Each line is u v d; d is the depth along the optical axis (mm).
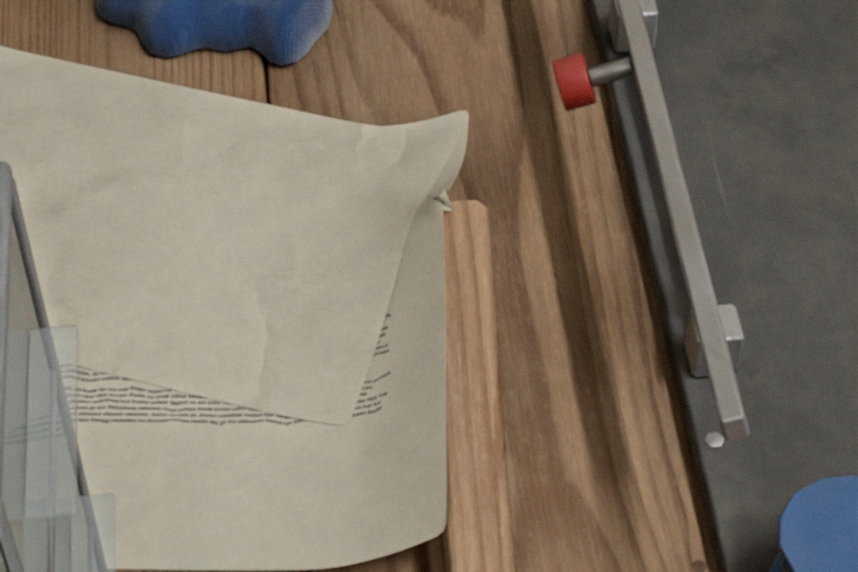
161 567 997
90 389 1068
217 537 1008
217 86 1213
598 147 1177
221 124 1191
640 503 1019
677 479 1028
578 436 1046
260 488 1026
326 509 1014
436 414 1012
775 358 1056
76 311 1102
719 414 906
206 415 1056
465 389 1016
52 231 1139
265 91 1214
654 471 1031
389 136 1178
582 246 1129
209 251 1128
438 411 1012
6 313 631
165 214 1146
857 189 1132
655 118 1022
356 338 1076
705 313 940
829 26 1216
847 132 1160
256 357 1080
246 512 1017
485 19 1248
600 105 1199
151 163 1172
